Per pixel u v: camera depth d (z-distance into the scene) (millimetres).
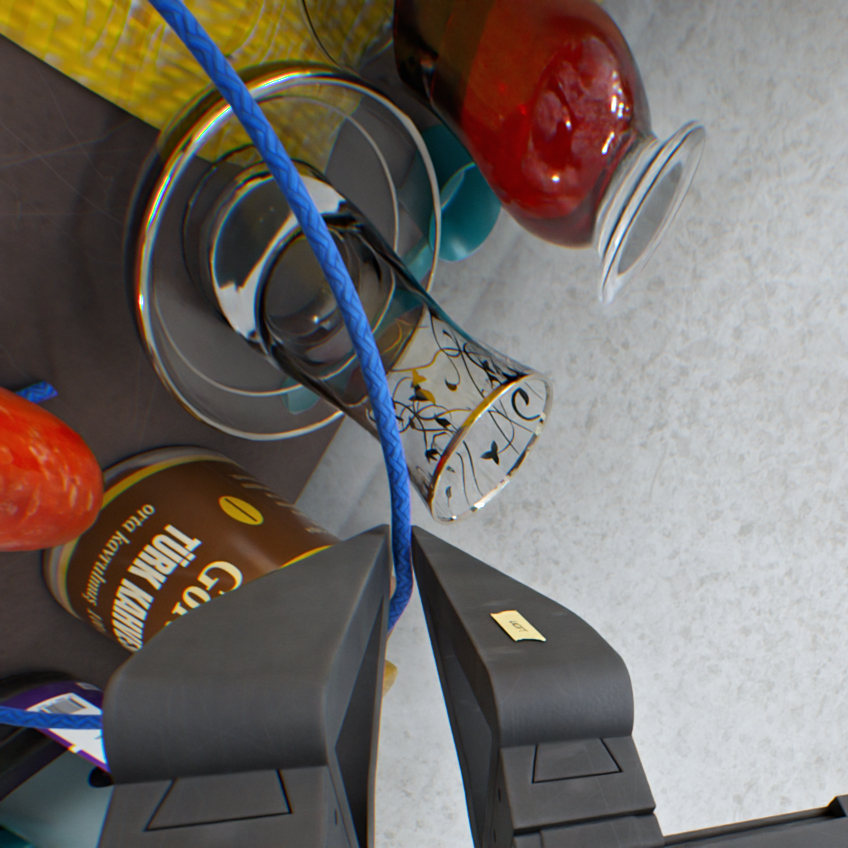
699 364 271
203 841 56
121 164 137
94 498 141
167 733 57
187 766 59
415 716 313
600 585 297
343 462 279
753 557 295
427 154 173
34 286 137
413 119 197
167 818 57
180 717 57
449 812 327
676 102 245
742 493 287
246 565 190
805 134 249
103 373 163
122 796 57
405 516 113
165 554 183
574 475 283
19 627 192
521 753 74
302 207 86
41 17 110
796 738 321
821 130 249
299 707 62
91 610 190
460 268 259
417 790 324
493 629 83
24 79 115
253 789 61
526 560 293
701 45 241
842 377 274
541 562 293
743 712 316
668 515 289
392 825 329
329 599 82
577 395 274
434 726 314
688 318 266
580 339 268
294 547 201
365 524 287
